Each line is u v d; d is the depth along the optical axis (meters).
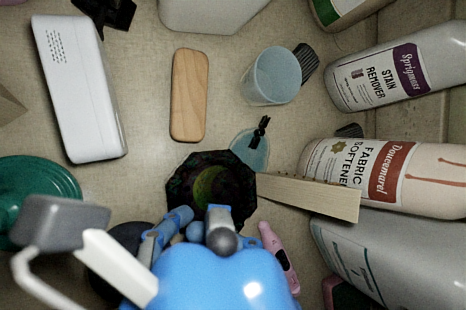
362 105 0.327
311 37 0.335
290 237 0.357
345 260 0.314
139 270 0.091
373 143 0.254
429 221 0.251
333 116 0.366
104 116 0.176
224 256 0.113
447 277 0.198
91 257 0.084
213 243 0.114
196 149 0.287
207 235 0.120
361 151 0.258
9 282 0.228
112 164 0.252
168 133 0.272
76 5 0.223
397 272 0.236
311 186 0.239
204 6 0.210
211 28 0.258
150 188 0.270
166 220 0.196
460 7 0.295
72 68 0.165
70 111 0.167
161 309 0.086
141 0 0.247
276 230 0.345
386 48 0.261
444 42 0.216
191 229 0.191
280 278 0.105
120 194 0.258
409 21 0.335
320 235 0.340
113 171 0.253
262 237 0.318
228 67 0.292
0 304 0.227
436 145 0.202
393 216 0.280
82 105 0.170
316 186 0.234
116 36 0.242
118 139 0.183
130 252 0.188
